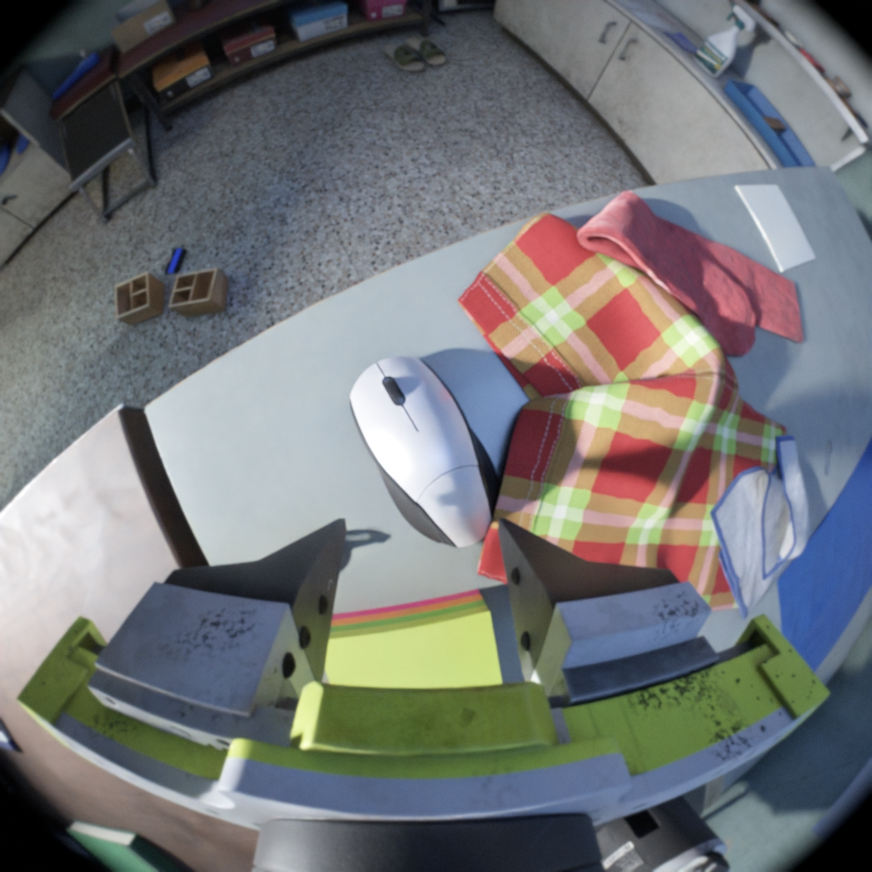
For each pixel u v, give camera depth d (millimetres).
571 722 52
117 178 903
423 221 997
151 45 525
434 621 151
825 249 235
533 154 1052
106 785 133
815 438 212
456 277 188
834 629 209
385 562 176
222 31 738
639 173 1096
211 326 922
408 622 153
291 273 953
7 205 589
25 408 822
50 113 482
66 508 157
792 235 223
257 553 170
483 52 1080
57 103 481
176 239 922
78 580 154
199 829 143
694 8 525
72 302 867
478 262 190
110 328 884
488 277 187
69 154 632
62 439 842
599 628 63
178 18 514
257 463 173
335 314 181
